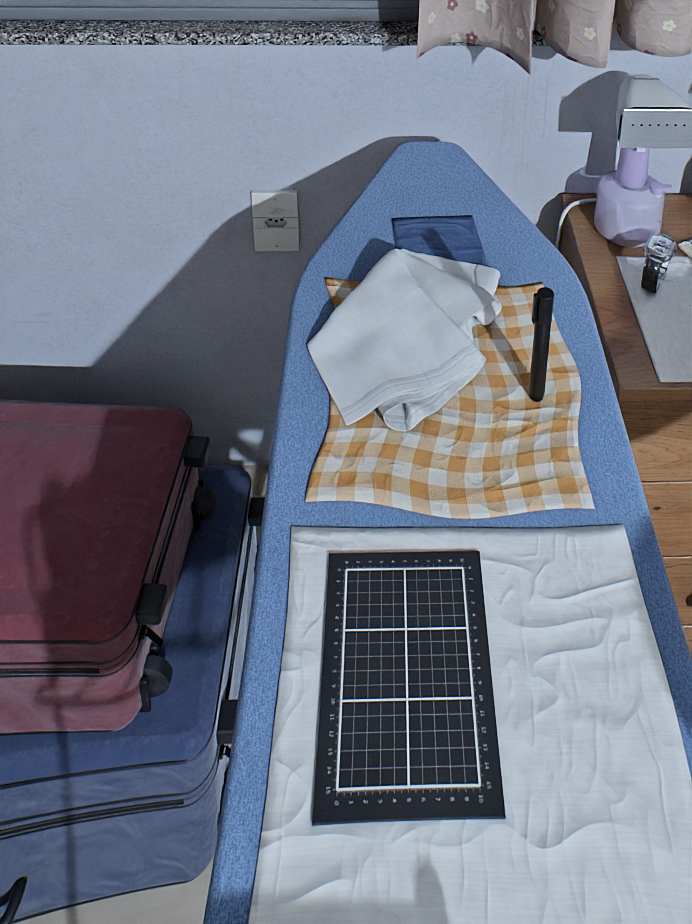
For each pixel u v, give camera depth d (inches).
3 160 57.75
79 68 55.16
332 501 33.25
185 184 58.94
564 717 27.08
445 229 47.28
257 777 25.78
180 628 52.20
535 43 54.24
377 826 24.93
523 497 33.47
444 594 30.07
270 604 29.84
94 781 47.46
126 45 54.60
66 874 49.97
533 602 30.02
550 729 26.81
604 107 57.41
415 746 26.25
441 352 39.08
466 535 32.09
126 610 45.15
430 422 36.44
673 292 51.34
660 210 54.37
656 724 27.01
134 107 56.41
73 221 59.89
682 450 47.33
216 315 63.62
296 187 59.31
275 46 54.92
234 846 24.70
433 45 50.78
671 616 29.74
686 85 56.90
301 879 24.17
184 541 54.78
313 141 57.86
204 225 60.35
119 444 53.24
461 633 28.96
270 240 60.55
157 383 66.14
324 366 38.82
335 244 46.14
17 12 54.34
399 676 27.81
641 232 54.21
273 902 23.90
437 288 41.87
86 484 50.70
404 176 51.54
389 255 43.39
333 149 58.16
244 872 24.34
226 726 49.48
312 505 33.09
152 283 62.26
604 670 28.20
